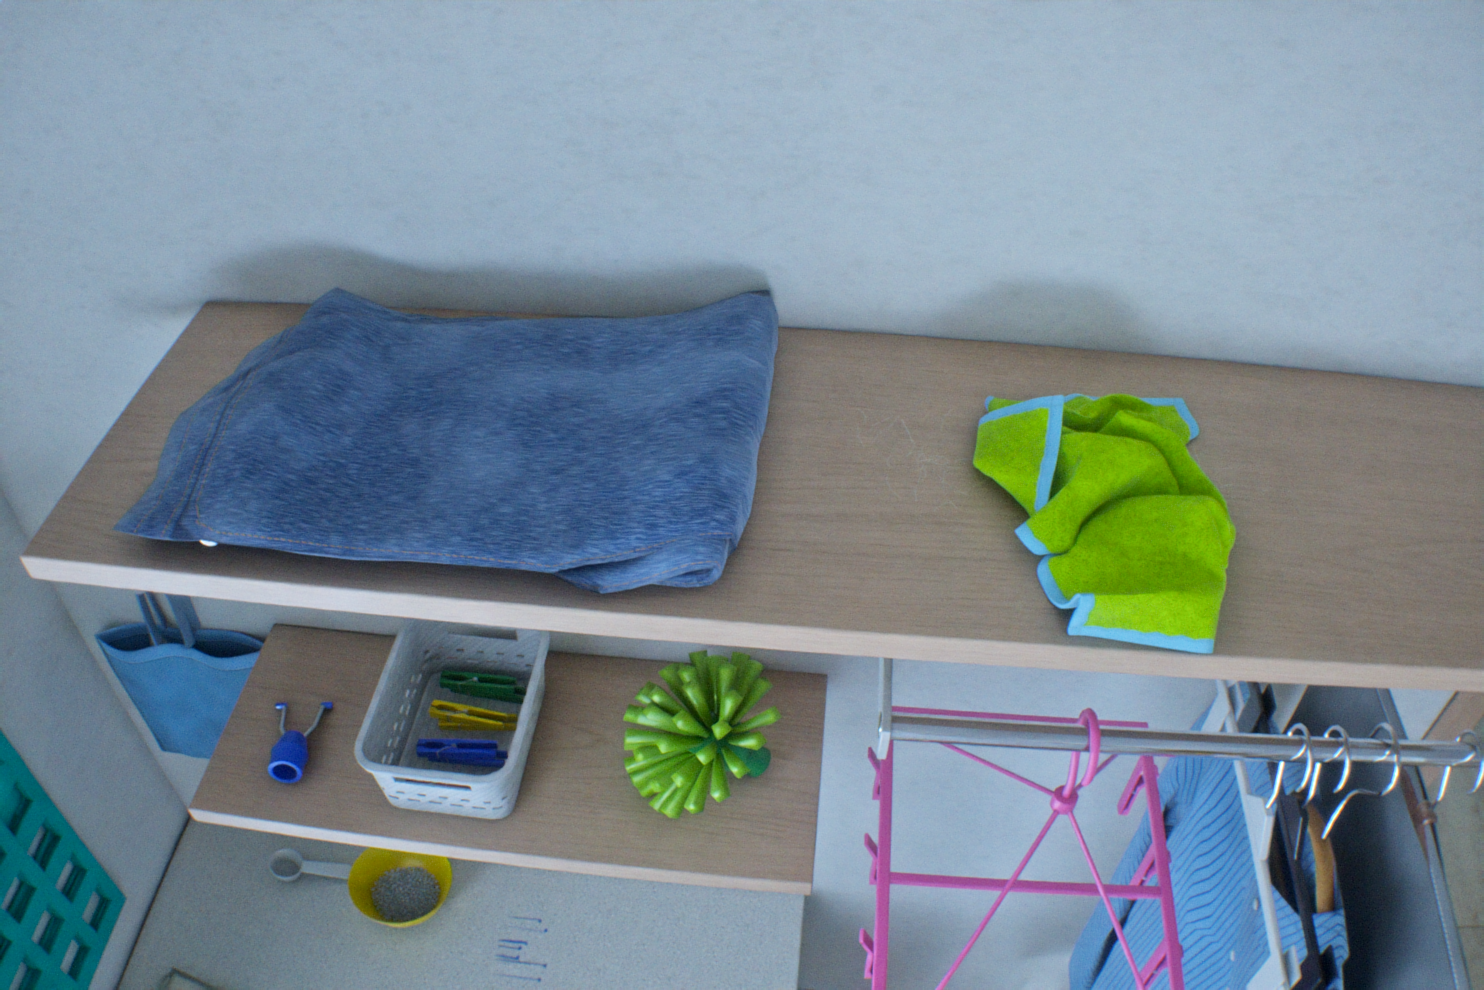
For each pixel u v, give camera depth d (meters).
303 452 0.711
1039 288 0.826
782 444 0.774
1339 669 0.635
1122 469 0.690
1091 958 1.320
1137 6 0.671
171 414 0.803
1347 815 0.876
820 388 0.818
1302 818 0.778
